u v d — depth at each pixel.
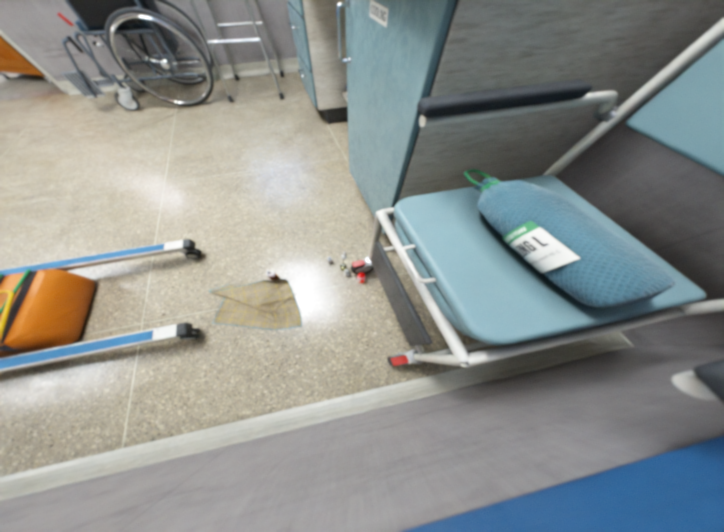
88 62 1.915
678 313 0.426
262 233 1.133
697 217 0.527
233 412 0.732
